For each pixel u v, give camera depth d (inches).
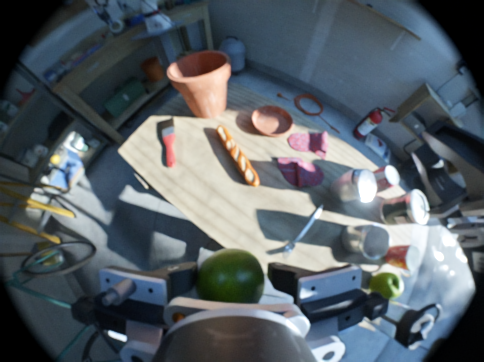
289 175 16.43
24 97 14.82
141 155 17.56
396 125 41.76
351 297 2.06
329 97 55.93
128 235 41.30
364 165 17.05
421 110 29.48
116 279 2.10
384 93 36.75
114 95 40.96
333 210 15.22
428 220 37.82
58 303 16.35
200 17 39.10
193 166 16.93
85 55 22.67
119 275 2.13
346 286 2.35
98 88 41.23
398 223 12.49
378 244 9.82
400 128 41.14
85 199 44.97
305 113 56.24
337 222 14.78
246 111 19.56
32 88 18.42
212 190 16.02
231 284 3.86
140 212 43.81
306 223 14.85
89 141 42.83
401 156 49.04
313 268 13.34
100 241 40.11
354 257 13.45
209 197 15.78
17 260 16.87
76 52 24.50
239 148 16.49
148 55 49.85
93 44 25.07
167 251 40.20
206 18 41.17
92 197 45.28
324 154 17.35
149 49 47.93
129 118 57.39
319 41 37.62
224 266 4.31
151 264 38.73
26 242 23.68
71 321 20.64
